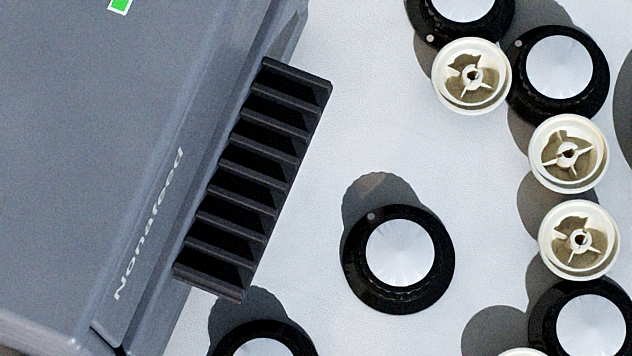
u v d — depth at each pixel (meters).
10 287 0.599
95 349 0.627
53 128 0.615
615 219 0.797
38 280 0.600
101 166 0.611
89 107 0.617
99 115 0.616
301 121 0.728
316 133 0.809
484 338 0.783
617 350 0.761
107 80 0.619
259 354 0.761
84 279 0.600
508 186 0.801
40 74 0.620
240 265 0.703
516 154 0.805
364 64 0.818
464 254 0.793
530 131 0.808
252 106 0.730
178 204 0.682
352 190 0.802
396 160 0.805
